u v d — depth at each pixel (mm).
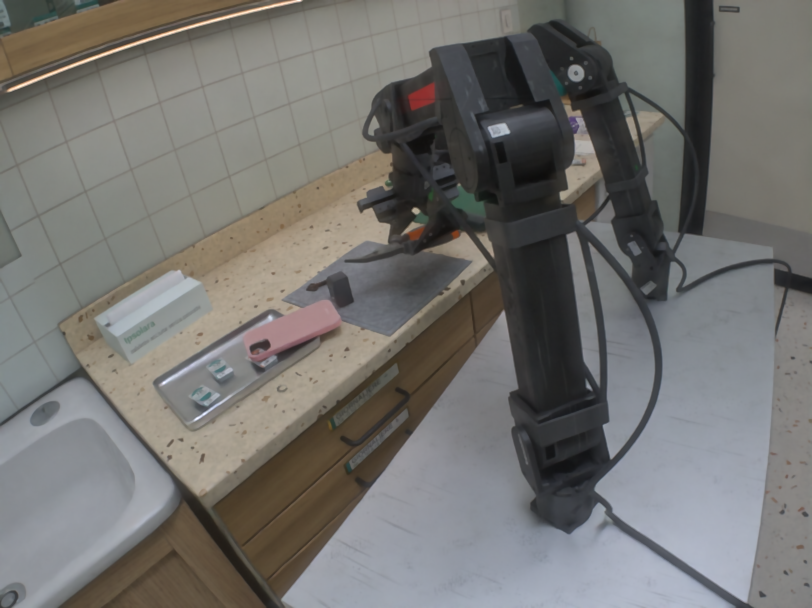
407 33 1360
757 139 1863
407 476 599
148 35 699
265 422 682
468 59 378
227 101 1033
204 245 1077
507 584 464
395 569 498
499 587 463
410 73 1411
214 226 1094
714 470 517
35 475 782
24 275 809
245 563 771
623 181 720
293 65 1128
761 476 493
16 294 804
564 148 389
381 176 1423
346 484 830
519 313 428
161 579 668
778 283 2093
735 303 749
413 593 473
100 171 874
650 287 780
